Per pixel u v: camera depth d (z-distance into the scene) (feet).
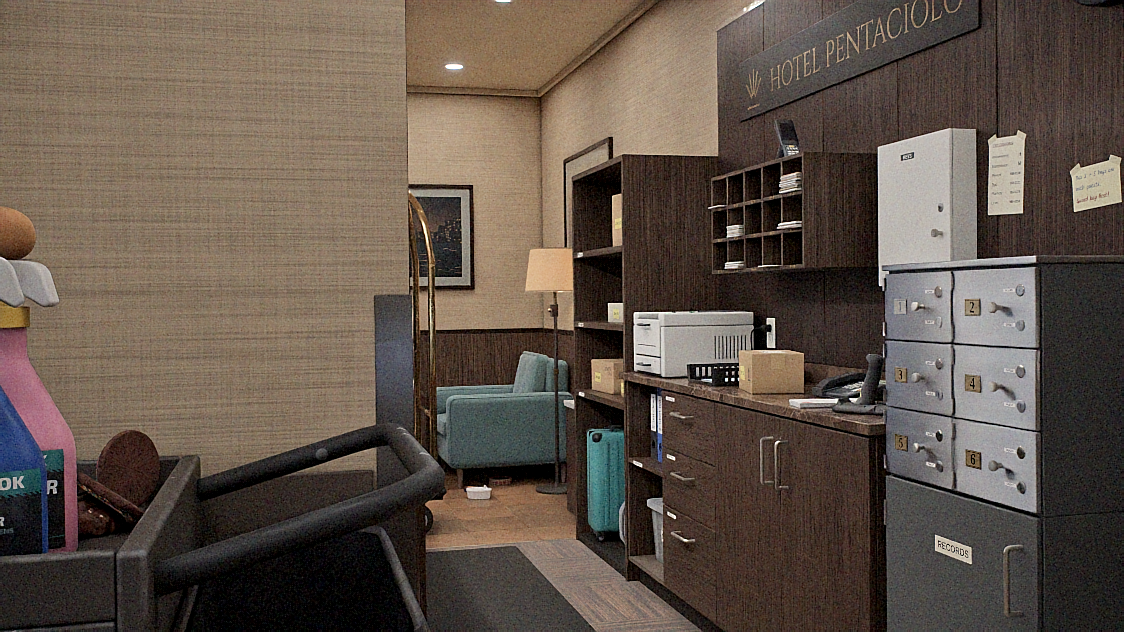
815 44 12.295
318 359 4.361
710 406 11.717
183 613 3.028
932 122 10.148
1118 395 6.854
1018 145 8.962
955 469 7.532
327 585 4.107
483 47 21.300
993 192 9.288
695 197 15.127
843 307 11.825
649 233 14.959
